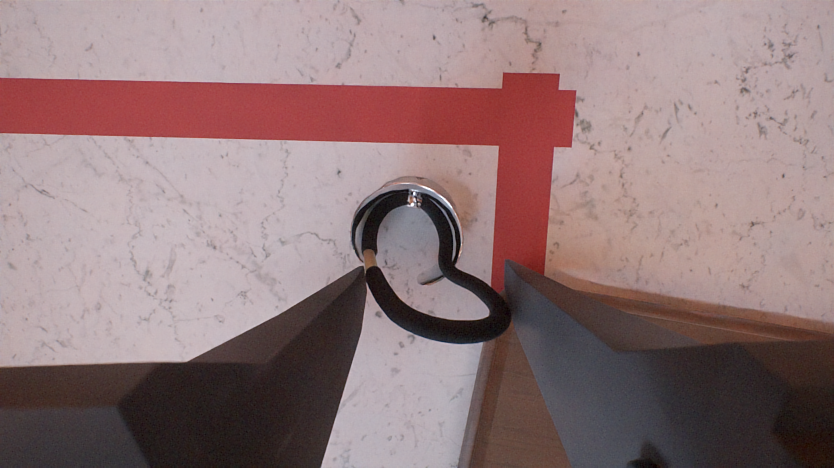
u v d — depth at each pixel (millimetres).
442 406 167
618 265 155
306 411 71
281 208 156
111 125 153
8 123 154
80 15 147
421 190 127
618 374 55
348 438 170
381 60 147
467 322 87
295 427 67
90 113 152
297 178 154
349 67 147
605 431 61
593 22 143
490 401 160
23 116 153
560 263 156
